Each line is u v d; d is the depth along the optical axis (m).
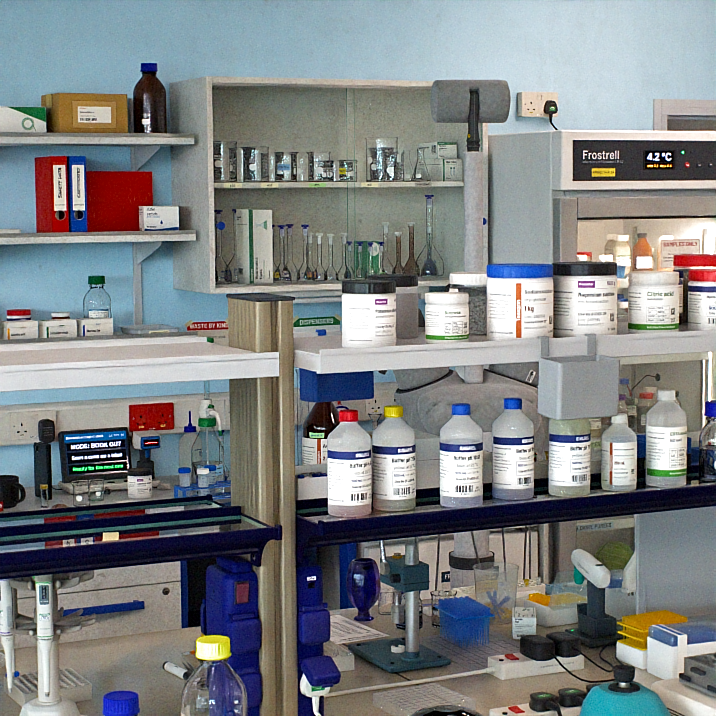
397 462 2.858
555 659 3.211
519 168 5.493
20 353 2.778
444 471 2.895
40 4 5.292
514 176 5.523
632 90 6.226
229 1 5.550
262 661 2.818
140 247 5.438
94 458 5.351
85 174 5.162
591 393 2.845
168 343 2.940
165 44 5.471
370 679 3.233
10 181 5.298
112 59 5.402
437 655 3.336
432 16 5.862
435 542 5.231
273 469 2.799
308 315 5.758
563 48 6.090
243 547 2.764
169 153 5.507
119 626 4.806
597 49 6.149
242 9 5.571
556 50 6.078
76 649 3.463
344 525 2.752
